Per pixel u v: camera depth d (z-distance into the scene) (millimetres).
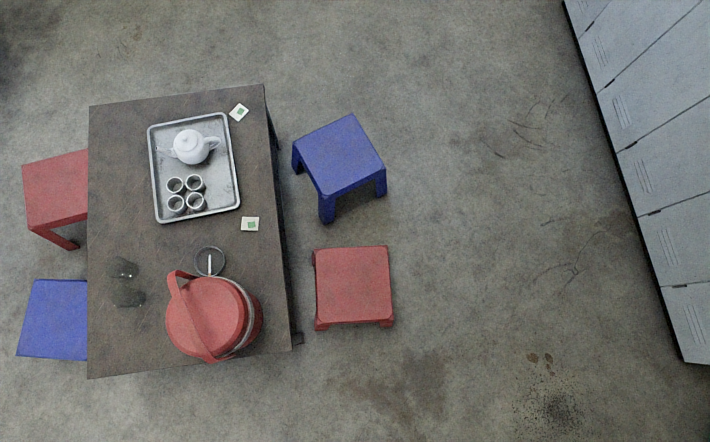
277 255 1278
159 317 1229
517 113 1916
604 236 1774
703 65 1333
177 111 1397
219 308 965
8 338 1650
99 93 1927
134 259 1271
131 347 1207
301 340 1637
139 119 1389
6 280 1707
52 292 1421
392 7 2057
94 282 1253
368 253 1464
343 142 1569
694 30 1347
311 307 1691
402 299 1702
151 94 1927
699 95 1361
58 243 1648
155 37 2004
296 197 1807
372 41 2007
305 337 1662
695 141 1398
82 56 1976
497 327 1677
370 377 1626
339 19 2037
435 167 1846
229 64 1969
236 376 1623
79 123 1888
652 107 1554
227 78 1950
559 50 2004
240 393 1607
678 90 1435
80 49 1985
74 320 1399
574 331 1674
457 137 1883
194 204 1308
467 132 1890
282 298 1246
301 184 1822
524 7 2065
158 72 1956
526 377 1629
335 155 1555
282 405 1598
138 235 1290
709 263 1409
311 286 1712
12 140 1864
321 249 1468
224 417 1585
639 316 1691
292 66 1968
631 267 1741
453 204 1804
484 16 2049
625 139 1712
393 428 1580
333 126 1585
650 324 1683
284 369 1631
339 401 1603
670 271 1576
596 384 1624
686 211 1470
